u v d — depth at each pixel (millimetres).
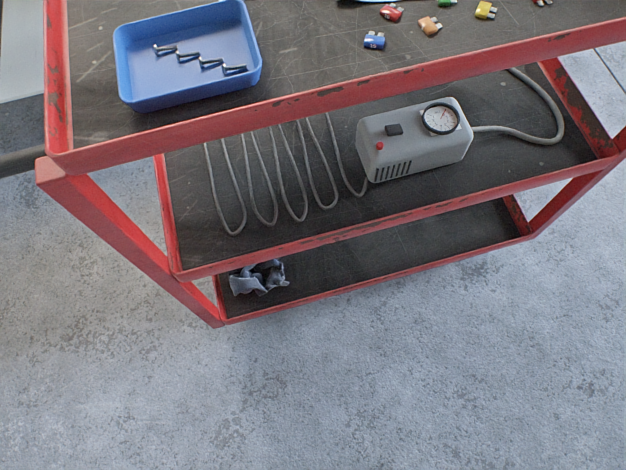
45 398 1077
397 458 1002
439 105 697
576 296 1132
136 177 1316
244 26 428
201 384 1079
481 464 990
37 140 1384
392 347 1099
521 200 1244
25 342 1133
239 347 1111
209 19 433
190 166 767
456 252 1042
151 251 588
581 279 1149
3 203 1298
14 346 1130
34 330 1145
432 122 687
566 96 789
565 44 402
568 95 783
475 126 779
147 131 361
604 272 1154
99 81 422
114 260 1215
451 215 1079
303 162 762
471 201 705
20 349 1126
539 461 988
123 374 1094
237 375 1085
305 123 794
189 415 1052
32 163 425
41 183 387
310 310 1142
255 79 400
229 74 414
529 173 739
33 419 1058
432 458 999
